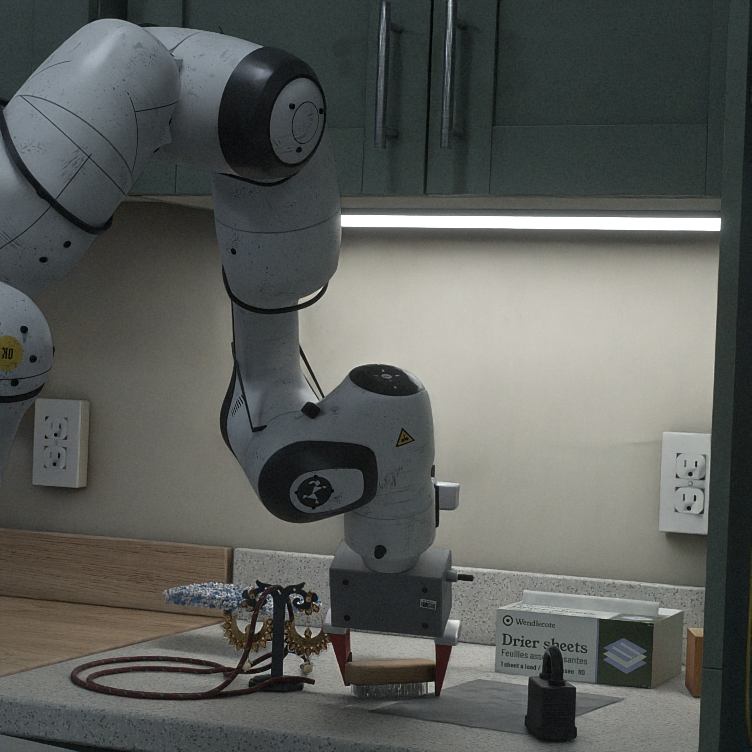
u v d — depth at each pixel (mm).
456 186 1965
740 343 1616
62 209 1362
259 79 1456
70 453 2501
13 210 1360
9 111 1398
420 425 1757
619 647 2035
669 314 2214
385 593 1844
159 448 2479
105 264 2511
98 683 1927
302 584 1940
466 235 2313
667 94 1887
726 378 1603
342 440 1738
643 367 2226
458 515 2316
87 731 1800
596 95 1915
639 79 1898
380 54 1952
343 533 2376
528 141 1935
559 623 2061
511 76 1951
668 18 1887
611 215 2064
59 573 2514
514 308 2288
